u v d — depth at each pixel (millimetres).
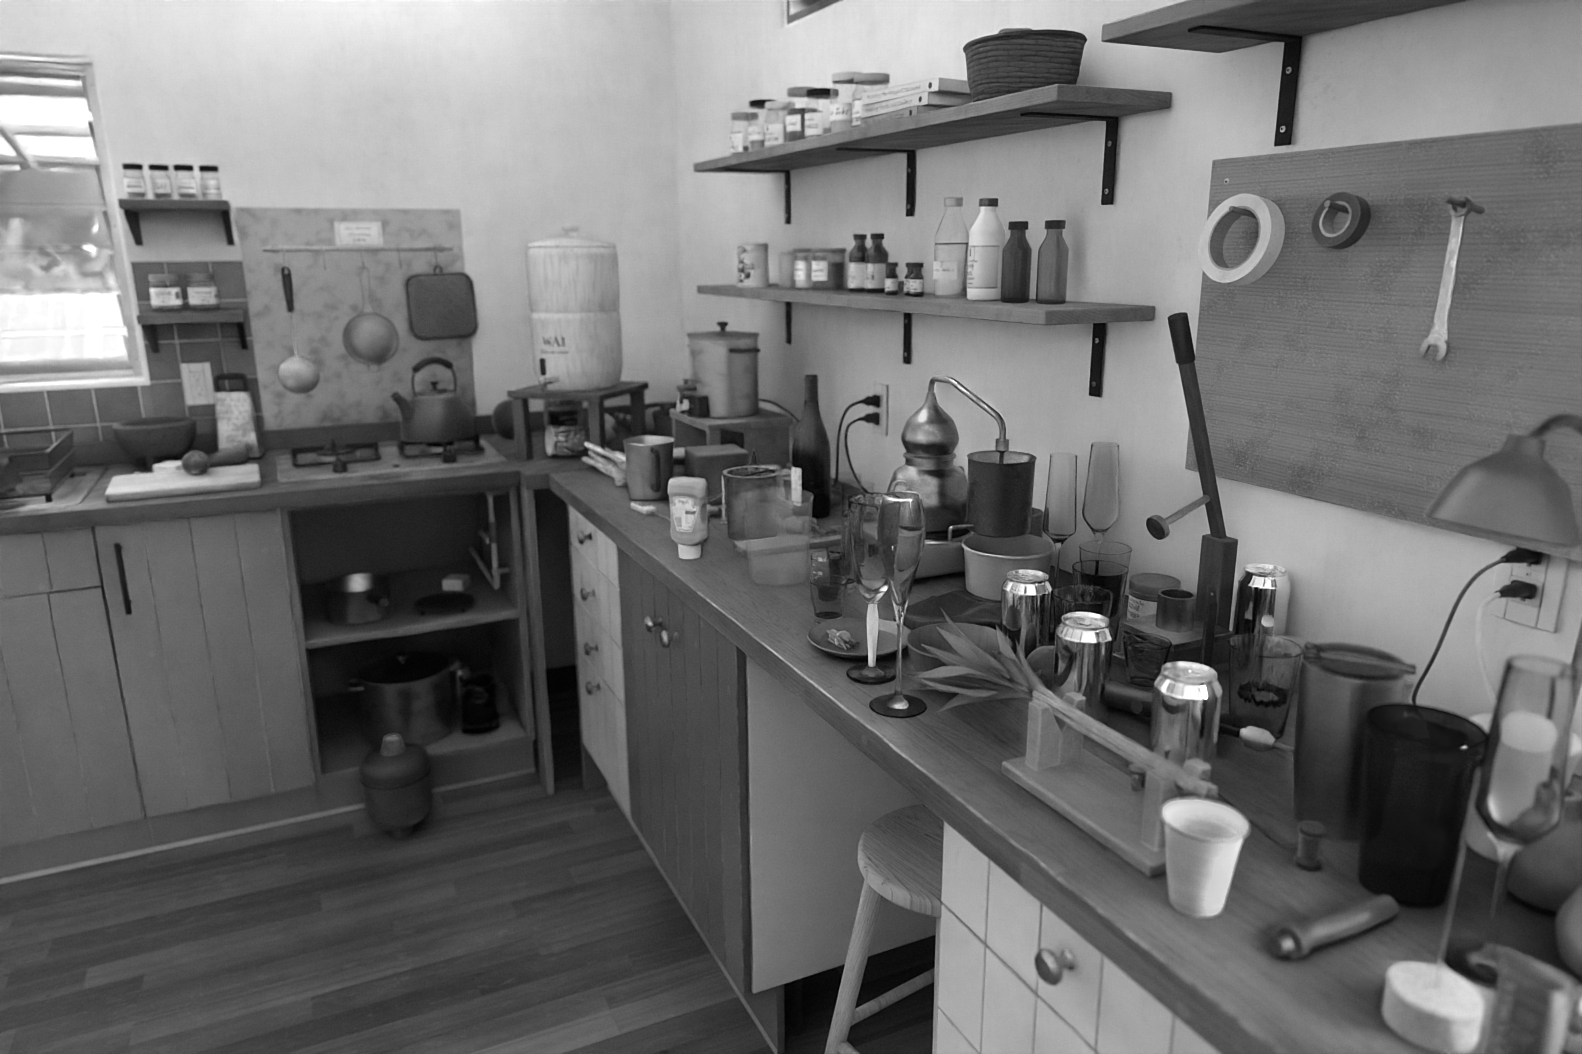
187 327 2877
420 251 3082
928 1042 1987
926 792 1137
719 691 1821
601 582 2482
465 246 3139
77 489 2533
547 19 3096
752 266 2509
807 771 1841
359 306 3046
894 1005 2085
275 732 2643
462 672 3097
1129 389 1659
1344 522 1342
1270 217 1308
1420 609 1263
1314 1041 747
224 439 2865
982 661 1223
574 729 3302
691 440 2789
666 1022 2044
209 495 2470
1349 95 1270
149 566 2441
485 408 3269
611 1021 2047
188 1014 2075
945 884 1202
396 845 2662
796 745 1819
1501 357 1126
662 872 2523
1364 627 1333
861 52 2269
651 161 3317
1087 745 1194
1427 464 1213
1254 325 1407
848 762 1875
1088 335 1729
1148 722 1251
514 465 2794
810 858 1887
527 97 3120
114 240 2804
